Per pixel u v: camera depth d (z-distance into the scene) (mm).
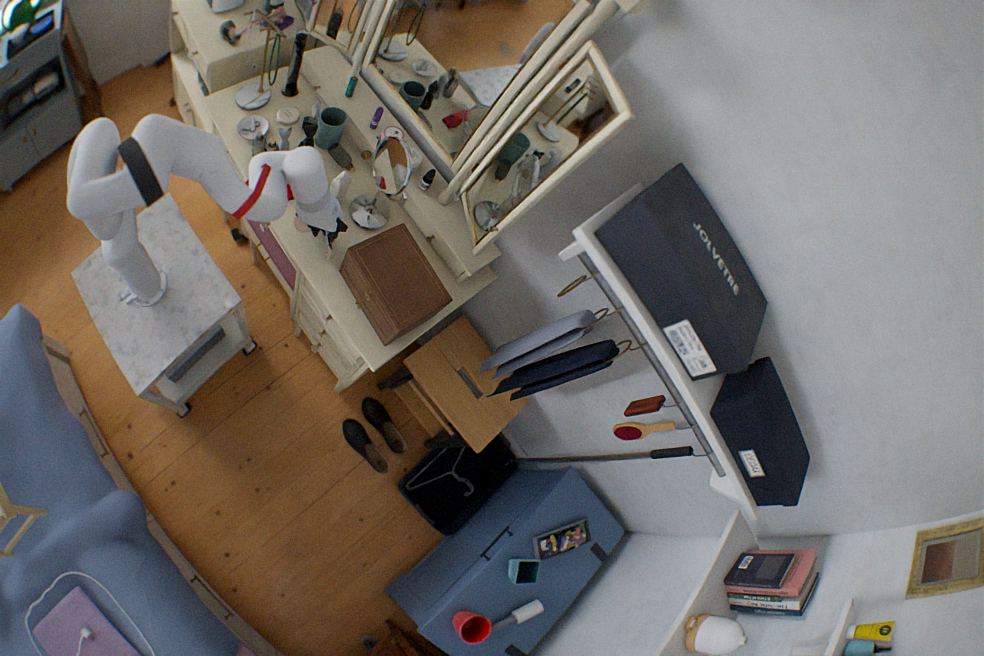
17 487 458
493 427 1351
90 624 442
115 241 568
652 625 1039
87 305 712
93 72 1108
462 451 1782
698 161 659
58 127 923
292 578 1275
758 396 604
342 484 1506
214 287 934
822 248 566
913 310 461
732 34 469
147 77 1404
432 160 1139
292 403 1504
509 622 1144
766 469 634
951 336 402
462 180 989
